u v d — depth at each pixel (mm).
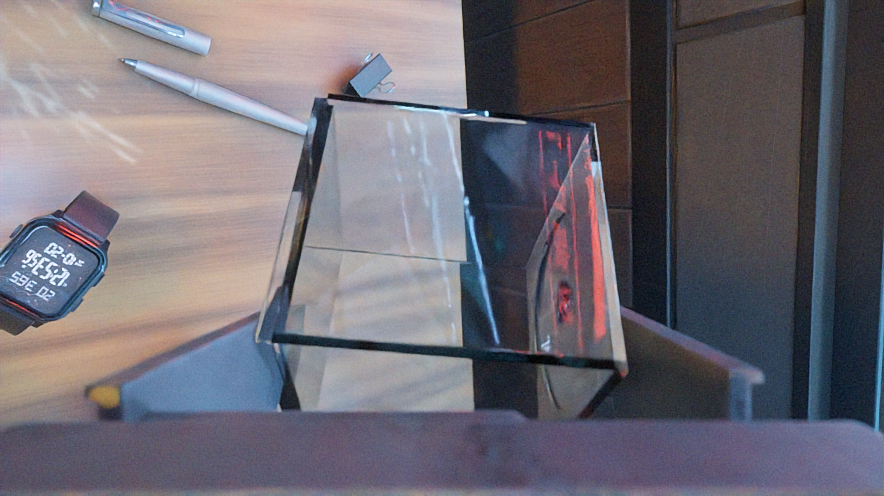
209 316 394
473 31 793
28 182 333
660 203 590
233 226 397
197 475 53
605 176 643
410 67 460
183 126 374
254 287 409
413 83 462
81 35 340
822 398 510
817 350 496
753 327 531
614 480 52
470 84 814
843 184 486
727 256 541
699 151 549
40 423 67
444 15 472
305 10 410
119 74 352
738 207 526
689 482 52
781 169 491
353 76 412
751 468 55
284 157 412
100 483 51
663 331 115
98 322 359
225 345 110
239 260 401
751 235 520
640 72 588
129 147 359
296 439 62
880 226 469
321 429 65
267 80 400
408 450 59
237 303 404
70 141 342
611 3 605
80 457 57
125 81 354
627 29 595
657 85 575
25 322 294
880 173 464
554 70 682
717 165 537
